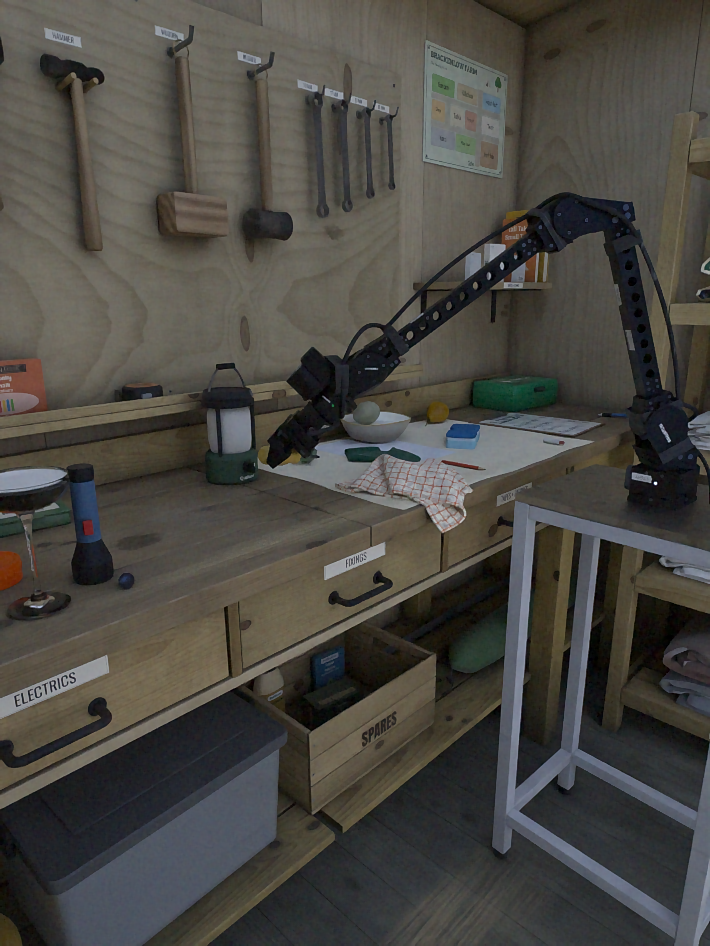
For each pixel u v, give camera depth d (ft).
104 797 3.472
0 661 2.206
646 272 6.406
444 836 5.092
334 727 4.388
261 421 5.119
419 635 6.629
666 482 3.738
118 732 2.721
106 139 3.890
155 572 2.908
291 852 4.113
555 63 6.604
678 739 6.175
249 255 4.774
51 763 2.516
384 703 4.763
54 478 2.504
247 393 4.167
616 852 4.934
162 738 3.931
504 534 4.782
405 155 5.812
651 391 3.699
